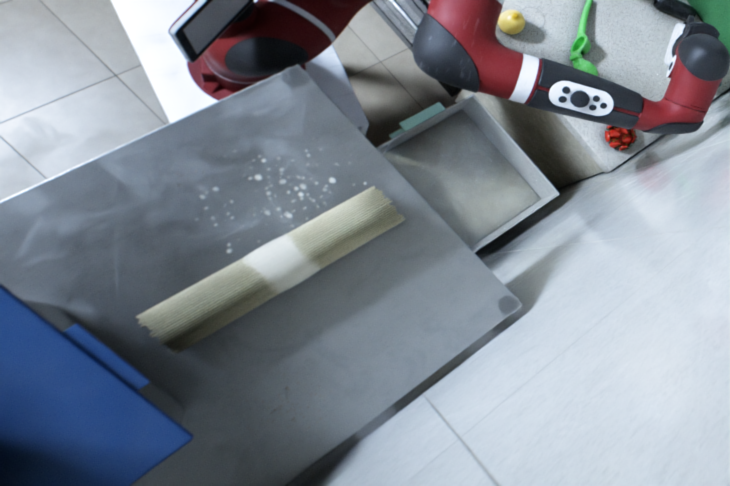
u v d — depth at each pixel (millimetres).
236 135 670
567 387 496
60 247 594
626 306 595
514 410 516
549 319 706
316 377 673
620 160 1684
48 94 1795
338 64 1539
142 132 1881
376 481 548
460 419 571
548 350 608
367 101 2176
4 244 576
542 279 926
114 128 1852
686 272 586
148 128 1889
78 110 1820
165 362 617
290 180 687
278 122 689
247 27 1155
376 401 696
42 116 1782
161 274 625
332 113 715
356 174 717
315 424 667
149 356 612
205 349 633
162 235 630
